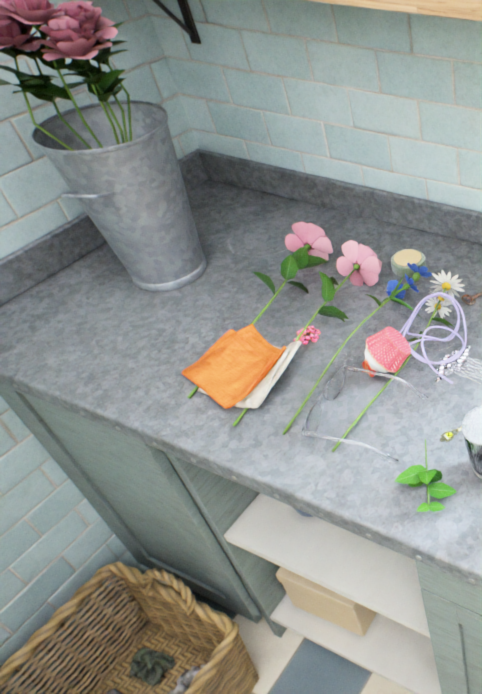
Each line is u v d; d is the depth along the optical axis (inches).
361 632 57.60
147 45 51.38
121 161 39.23
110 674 60.81
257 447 35.69
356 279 46.27
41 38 37.80
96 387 39.59
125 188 40.40
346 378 39.50
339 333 42.67
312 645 62.47
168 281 46.21
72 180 39.92
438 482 32.63
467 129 44.77
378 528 31.68
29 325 44.21
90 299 46.20
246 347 41.00
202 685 50.65
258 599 57.44
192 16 49.10
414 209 50.55
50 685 60.32
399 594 46.13
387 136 48.29
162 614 60.47
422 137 46.87
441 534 31.30
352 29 43.76
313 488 33.54
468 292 45.54
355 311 44.34
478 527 31.52
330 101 48.47
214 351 40.44
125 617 65.30
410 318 41.13
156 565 62.44
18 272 46.24
